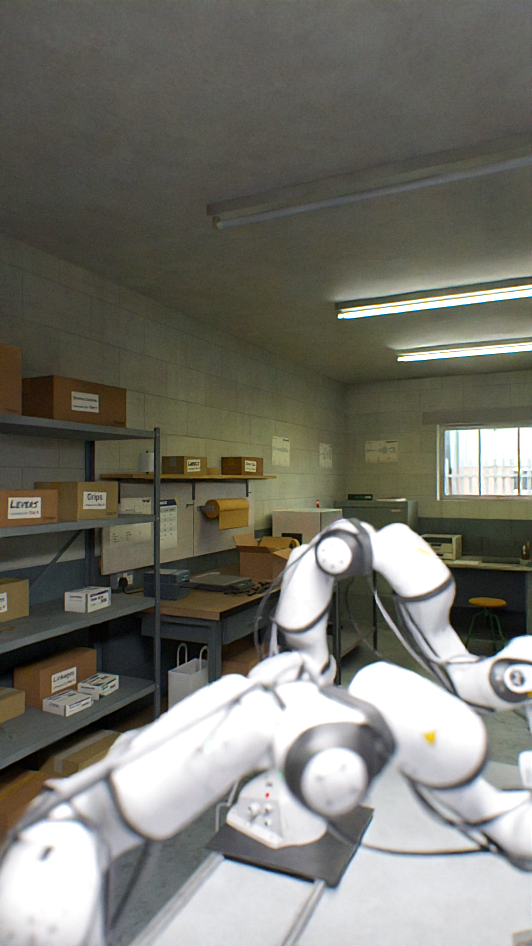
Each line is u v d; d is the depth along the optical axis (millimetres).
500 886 1215
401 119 1856
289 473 5492
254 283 3398
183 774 685
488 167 1988
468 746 748
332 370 6093
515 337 4700
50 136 1943
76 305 3111
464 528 6344
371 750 687
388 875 1250
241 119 1854
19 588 2542
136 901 2216
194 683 3192
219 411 4389
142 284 3410
